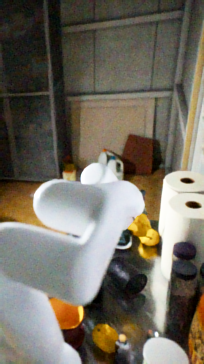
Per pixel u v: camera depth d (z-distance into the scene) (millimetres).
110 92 3248
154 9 2796
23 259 437
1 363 648
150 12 2815
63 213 502
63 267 407
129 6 2844
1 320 461
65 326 999
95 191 492
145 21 2816
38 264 425
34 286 440
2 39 2897
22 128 3166
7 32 2759
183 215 956
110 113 3317
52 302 992
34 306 476
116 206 476
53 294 425
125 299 1065
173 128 3117
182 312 940
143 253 1224
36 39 2705
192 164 1993
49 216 520
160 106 3156
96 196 484
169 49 2900
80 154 3596
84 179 797
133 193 669
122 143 3387
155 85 3079
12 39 2853
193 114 1867
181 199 1021
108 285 1121
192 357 843
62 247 424
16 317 460
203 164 1814
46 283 421
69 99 3375
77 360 611
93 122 3413
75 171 3325
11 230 469
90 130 3456
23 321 462
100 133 3430
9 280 467
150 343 773
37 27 2768
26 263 434
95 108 3352
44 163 3280
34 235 451
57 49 2972
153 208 2861
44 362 523
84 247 416
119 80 3164
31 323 465
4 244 458
